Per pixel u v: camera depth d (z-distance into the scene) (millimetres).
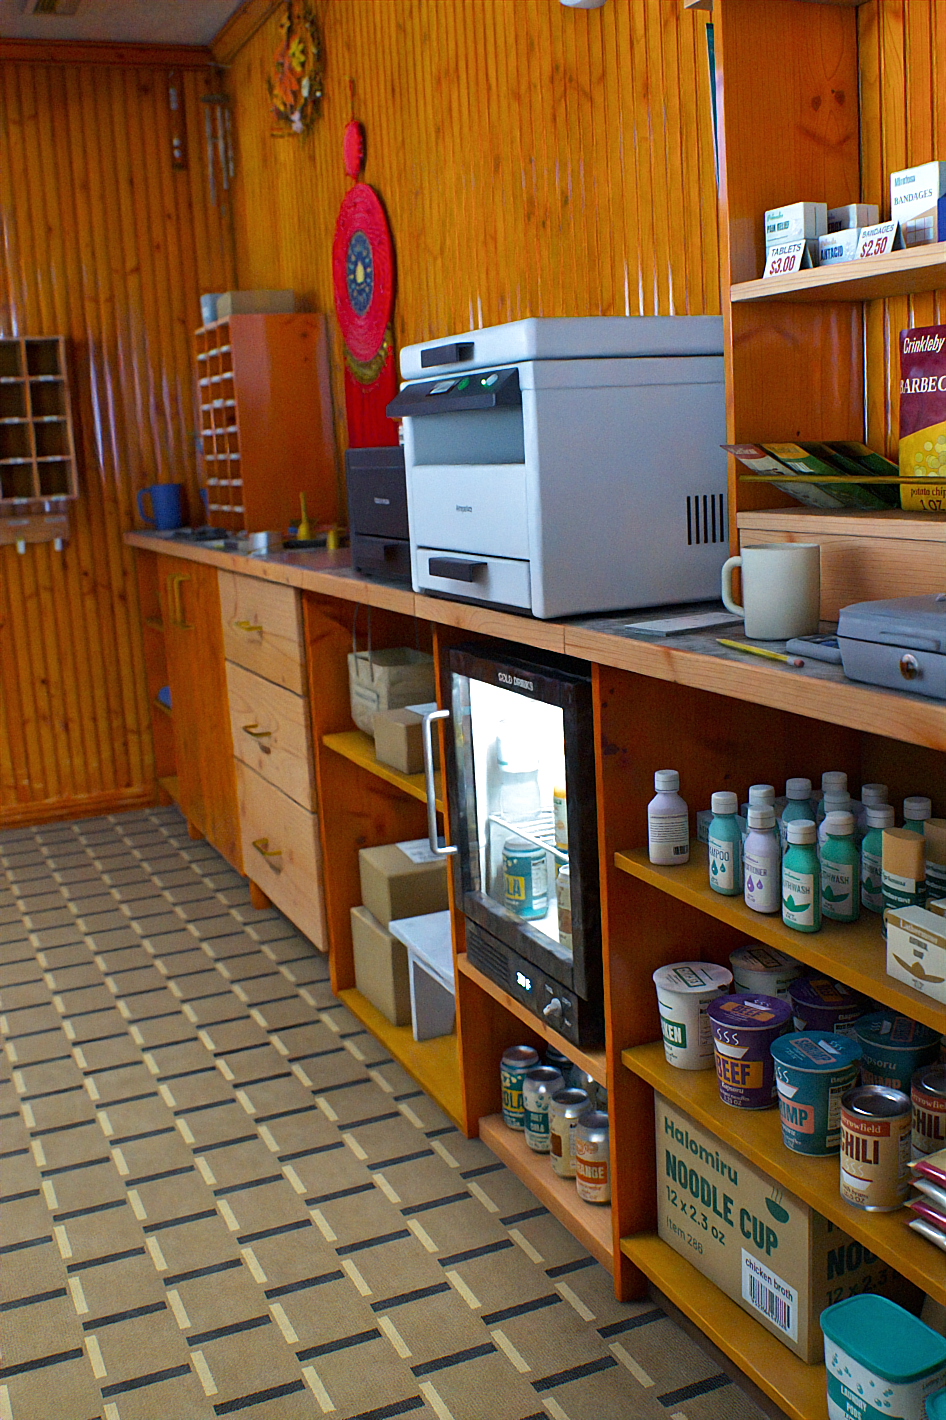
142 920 3446
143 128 4237
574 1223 1968
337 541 3134
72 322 4240
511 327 1648
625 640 1518
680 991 1653
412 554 2035
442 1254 1949
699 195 2030
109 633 4427
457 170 2786
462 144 2751
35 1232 2053
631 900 1723
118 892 3679
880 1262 1540
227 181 4362
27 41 4020
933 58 1564
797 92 1649
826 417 1734
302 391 3640
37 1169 2242
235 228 4361
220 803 3611
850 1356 1375
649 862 1653
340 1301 1851
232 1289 1890
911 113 1609
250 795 3290
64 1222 2078
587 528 1676
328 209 3528
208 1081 2536
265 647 2991
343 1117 2372
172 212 4309
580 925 1764
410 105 2963
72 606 4368
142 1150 2290
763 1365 1525
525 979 1950
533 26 2420
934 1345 1364
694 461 1722
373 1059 2593
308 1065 2582
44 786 4417
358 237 3302
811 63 1651
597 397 1655
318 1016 2805
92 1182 2193
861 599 1510
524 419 1644
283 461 3647
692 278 2073
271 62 3816
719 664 1352
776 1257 1548
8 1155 2292
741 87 1618
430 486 1939
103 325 4277
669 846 1630
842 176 1692
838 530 1525
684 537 1732
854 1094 1390
